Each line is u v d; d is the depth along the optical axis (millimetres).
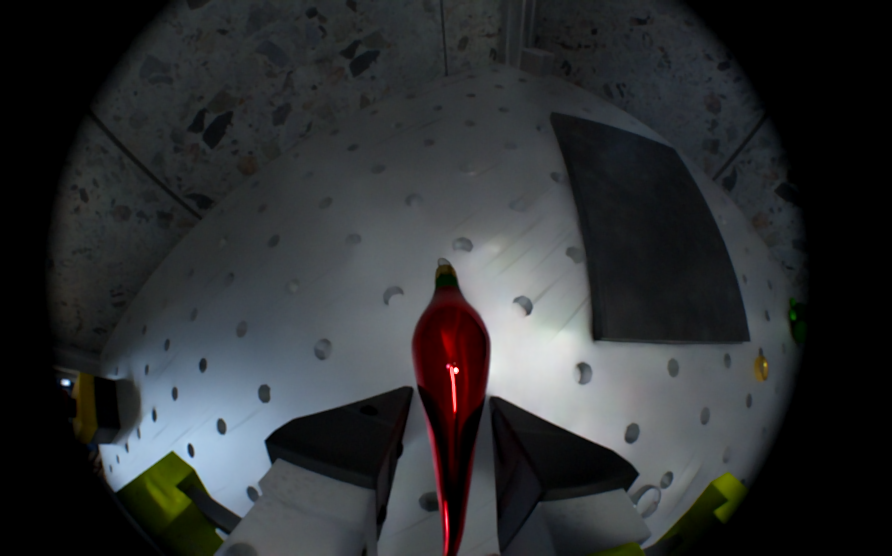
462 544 76
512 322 122
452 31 203
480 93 228
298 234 163
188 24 59
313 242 158
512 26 214
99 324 133
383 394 81
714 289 99
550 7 167
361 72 199
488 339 93
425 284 136
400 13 158
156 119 96
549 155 172
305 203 176
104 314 137
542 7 174
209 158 162
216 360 128
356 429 51
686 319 96
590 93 229
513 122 196
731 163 118
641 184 141
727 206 136
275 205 182
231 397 117
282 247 160
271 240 168
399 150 190
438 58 230
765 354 73
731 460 54
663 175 145
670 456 74
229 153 175
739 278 105
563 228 142
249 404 115
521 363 113
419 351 90
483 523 80
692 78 103
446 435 70
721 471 54
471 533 78
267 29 108
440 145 187
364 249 150
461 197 160
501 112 206
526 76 251
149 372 128
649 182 142
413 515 85
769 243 104
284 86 163
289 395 116
